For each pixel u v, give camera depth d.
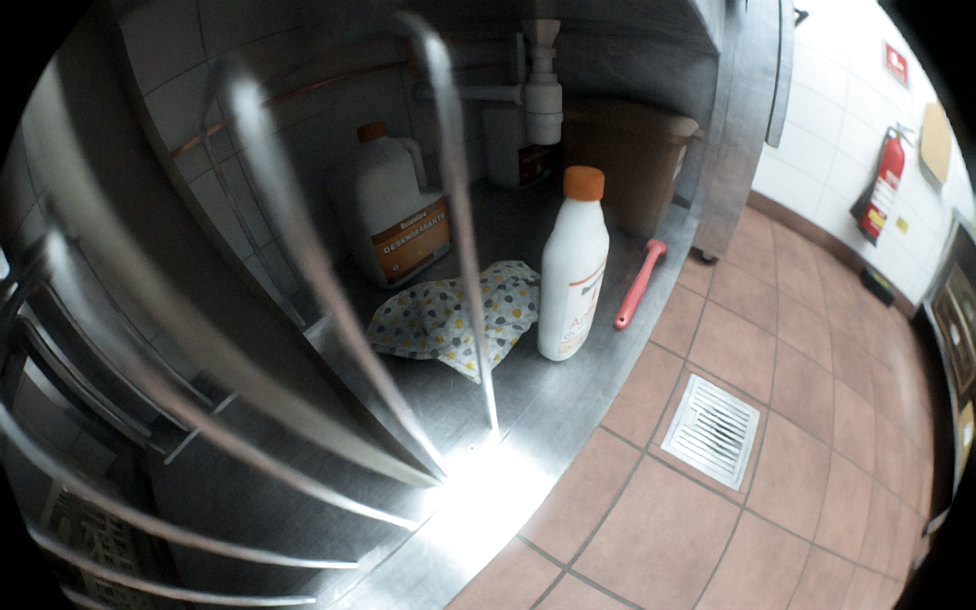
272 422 0.392
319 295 0.114
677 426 0.509
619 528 0.403
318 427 0.141
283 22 0.301
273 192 0.080
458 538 0.285
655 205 0.549
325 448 0.365
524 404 0.394
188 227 0.217
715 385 0.553
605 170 0.572
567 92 0.758
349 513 0.305
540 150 0.771
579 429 0.362
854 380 0.444
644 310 0.483
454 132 0.124
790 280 0.743
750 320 0.655
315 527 0.289
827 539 0.229
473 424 0.381
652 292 0.510
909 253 0.387
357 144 0.578
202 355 0.081
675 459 0.466
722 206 0.664
